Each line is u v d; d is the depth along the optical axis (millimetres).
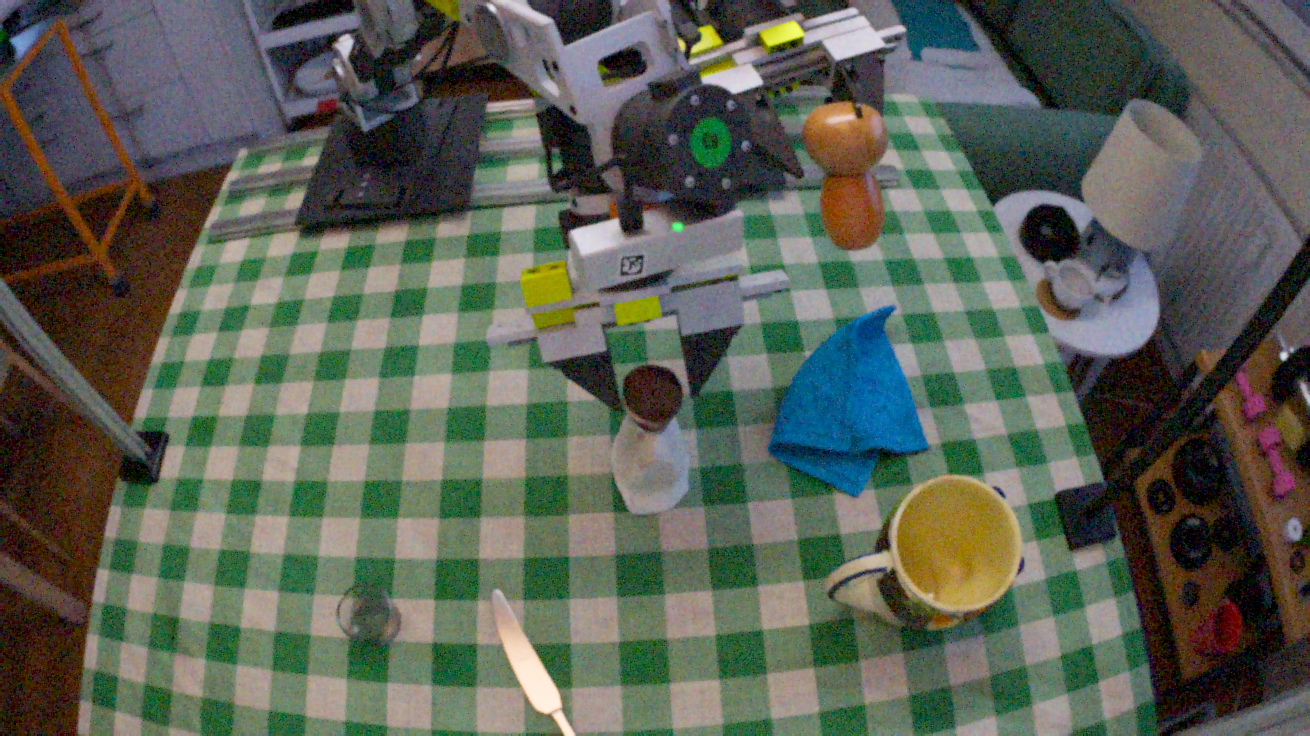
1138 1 1459
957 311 722
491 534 606
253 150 942
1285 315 1021
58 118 1923
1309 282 929
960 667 505
